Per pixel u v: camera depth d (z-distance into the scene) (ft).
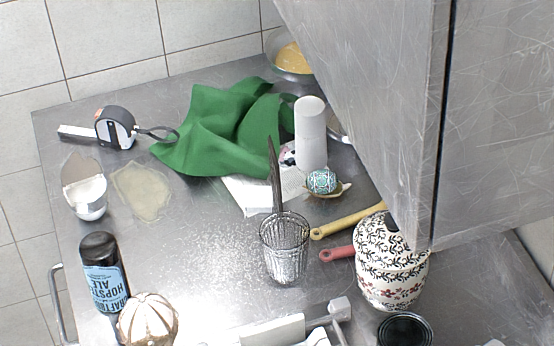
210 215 5.380
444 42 2.240
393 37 2.456
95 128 5.709
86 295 5.032
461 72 2.317
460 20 2.198
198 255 5.183
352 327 4.784
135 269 5.138
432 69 2.288
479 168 2.595
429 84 2.320
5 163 6.409
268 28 6.346
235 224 5.324
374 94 2.739
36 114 6.053
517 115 2.494
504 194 2.713
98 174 5.299
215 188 5.523
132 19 5.952
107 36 5.978
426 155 2.498
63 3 5.713
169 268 5.131
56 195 5.549
